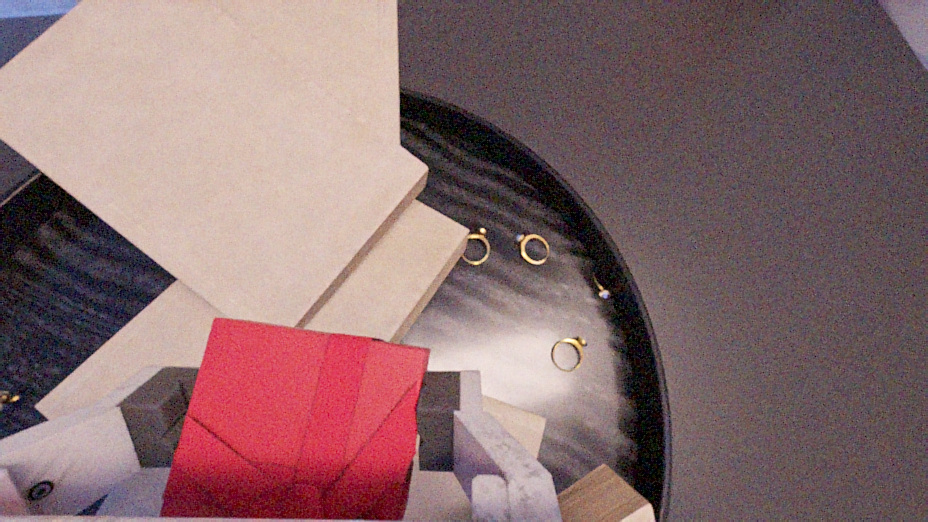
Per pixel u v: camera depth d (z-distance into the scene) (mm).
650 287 261
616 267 234
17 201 198
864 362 266
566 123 292
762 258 280
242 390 88
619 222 273
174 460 84
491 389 222
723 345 256
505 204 258
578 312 243
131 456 86
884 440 251
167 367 97
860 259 292
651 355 218
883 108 345
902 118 344
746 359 255
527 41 311
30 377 193
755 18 357
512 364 227
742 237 283
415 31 299
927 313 285
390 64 230
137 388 89
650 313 255
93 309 206
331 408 87
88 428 79
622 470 218
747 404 246
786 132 320
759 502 229
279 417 87
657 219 278
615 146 292
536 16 321
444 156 263
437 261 204
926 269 297
